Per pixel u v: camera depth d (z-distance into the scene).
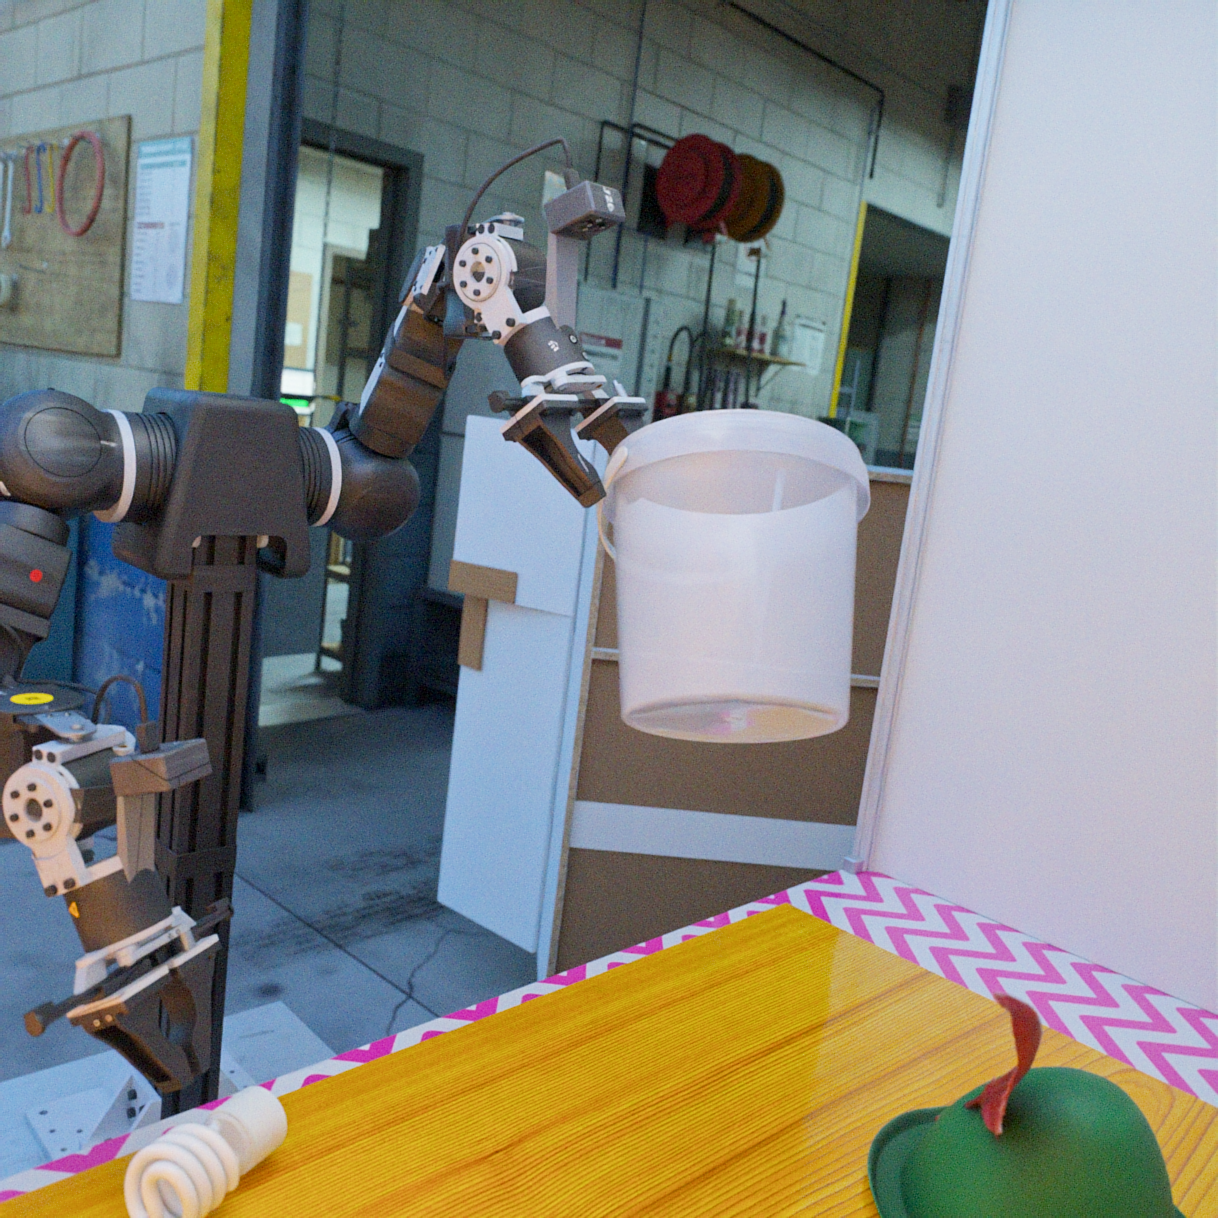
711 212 4.941
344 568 4.939
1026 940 1.273
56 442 0.920
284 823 3.262
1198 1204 0.843
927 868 1.373
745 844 2.022
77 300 3.391
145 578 3.195
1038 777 1.273
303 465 1.078
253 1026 1.408
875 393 9.377
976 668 1.321
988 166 1.292
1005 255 1.282
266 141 2.946
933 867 1.368
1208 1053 1.070
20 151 3.640
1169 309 1.161
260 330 3.036
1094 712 1.227
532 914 2.352
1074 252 1.227
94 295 3.311
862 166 6.293
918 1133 0.882
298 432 1.054
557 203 0.816
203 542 1.040
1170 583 1.168
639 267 5.143
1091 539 1.223
